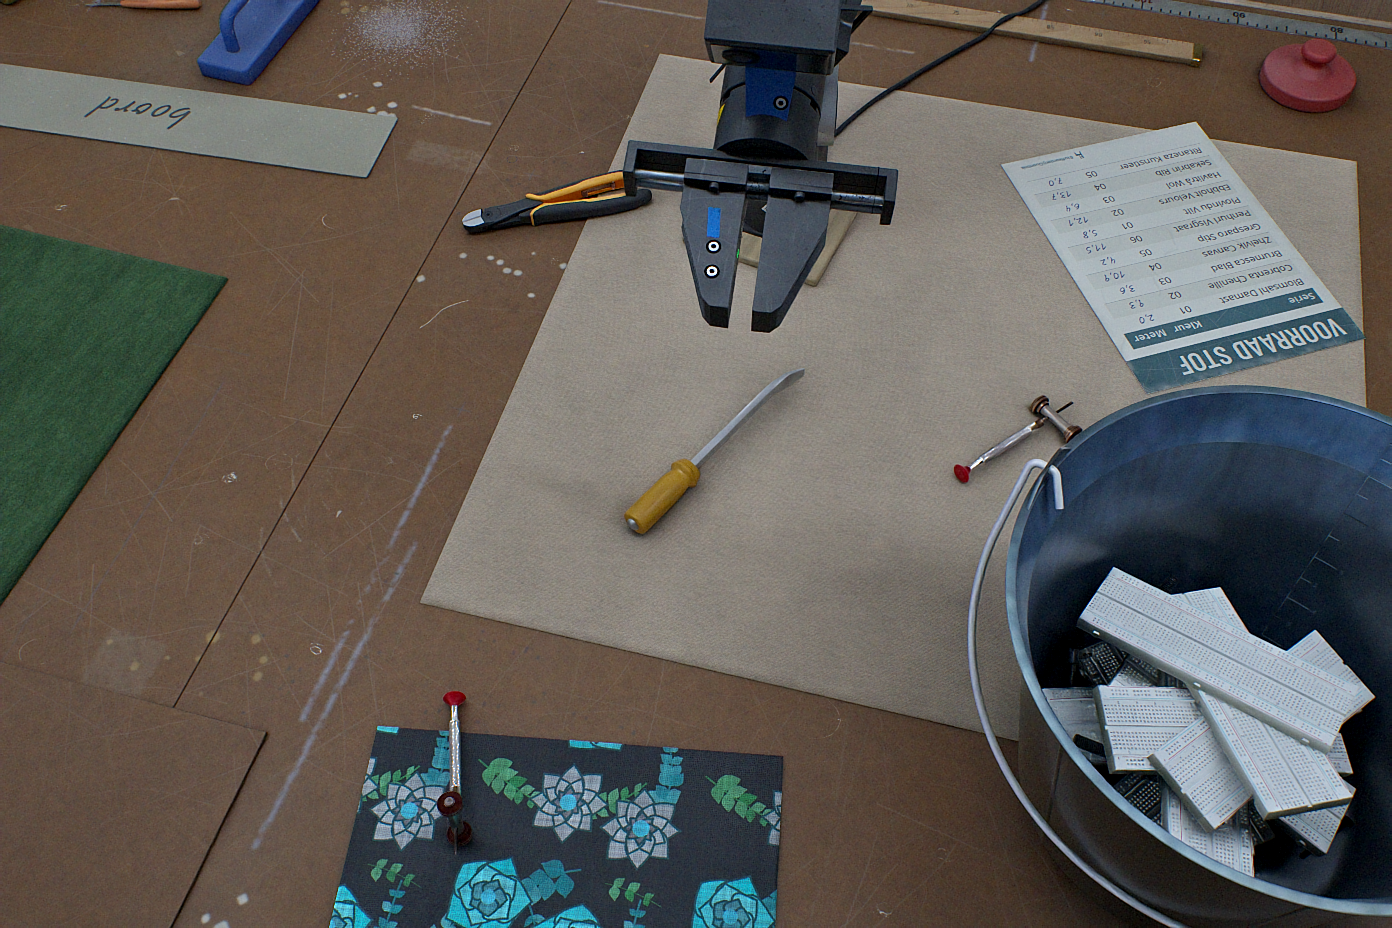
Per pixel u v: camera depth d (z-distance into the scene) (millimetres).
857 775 928
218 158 1313
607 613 1005
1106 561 903
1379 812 868
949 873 887
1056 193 1263
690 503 1063
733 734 948
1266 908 711
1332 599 891
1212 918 768
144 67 1398
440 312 1189
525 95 1362
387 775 931
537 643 993
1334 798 788
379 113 1349
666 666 980
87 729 954
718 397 1126
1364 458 821
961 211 1252
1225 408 826
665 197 1269
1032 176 1277
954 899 877
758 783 923
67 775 933
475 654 988
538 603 1011
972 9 1421
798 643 988
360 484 1080
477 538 1047
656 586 1018
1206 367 1135
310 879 891
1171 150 1296
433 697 968
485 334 1173
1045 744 768
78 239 1250
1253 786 793
